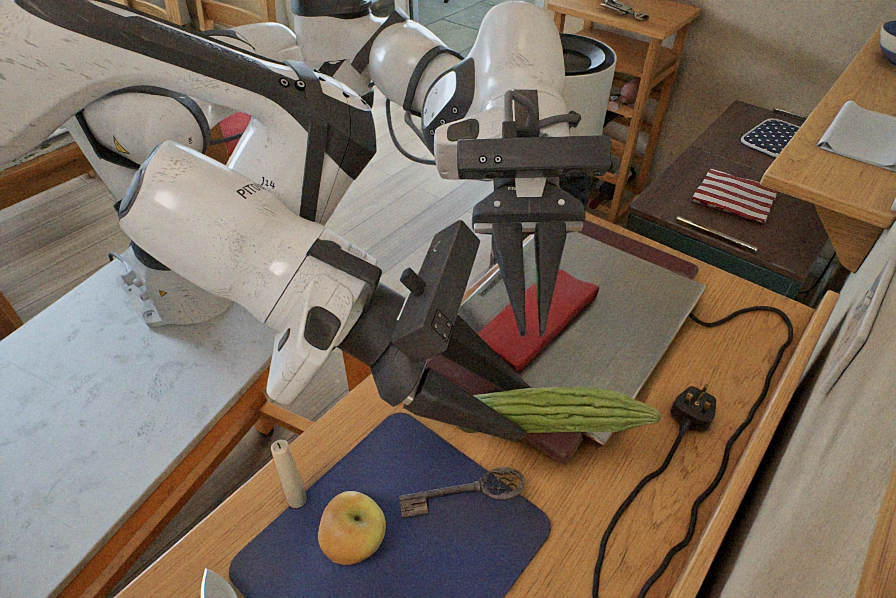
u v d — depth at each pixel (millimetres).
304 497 670
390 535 652
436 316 394
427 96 674
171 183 403
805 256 1268
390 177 2695
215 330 971
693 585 579
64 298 1020
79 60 370
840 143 1059
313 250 423
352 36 895
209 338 959
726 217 1364
